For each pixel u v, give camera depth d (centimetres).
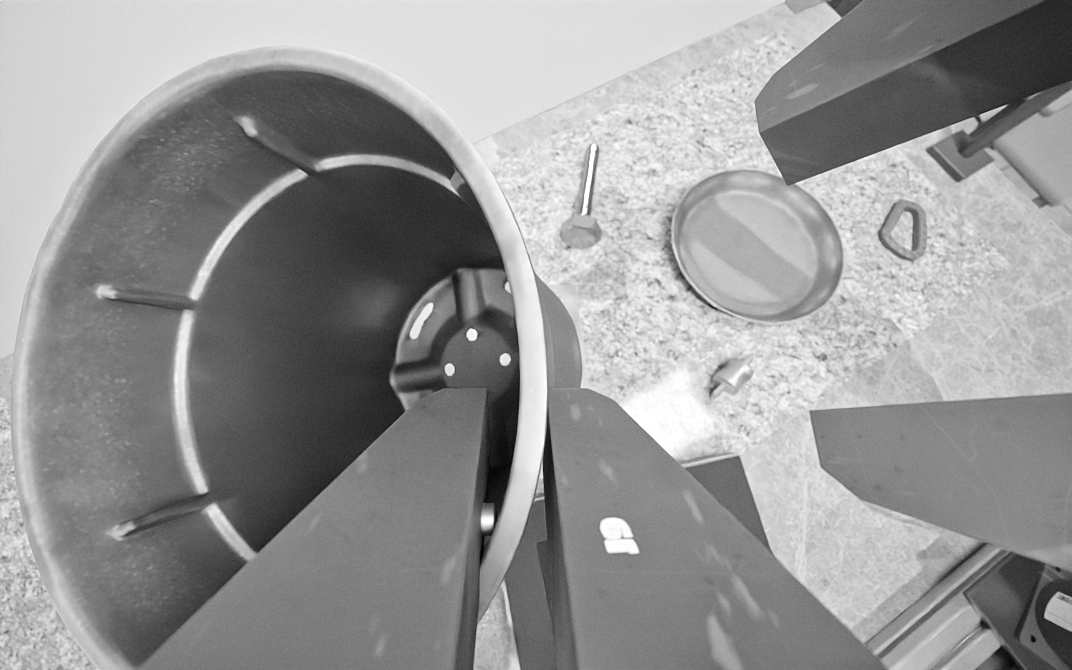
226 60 10.7
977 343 51.1
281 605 5.2
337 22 35.8
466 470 7.4
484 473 9.0
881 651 40.0
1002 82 8.6
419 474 7.3
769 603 5.3
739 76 62.1
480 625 41.0
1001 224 56.1
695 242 53.2
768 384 48.8
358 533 6.2
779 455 46.6
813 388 48.8
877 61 8.7
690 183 56.4
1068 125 112.1
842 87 9.0
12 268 39.2
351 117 11.7
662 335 50.1
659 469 7.5
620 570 5.7
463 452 7.8
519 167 56.4
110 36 29.1
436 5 38.9
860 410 7.3
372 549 5.9
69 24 27.6
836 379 49.2
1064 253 55.1
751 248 53.2
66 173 34.8
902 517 45.1
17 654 39.2
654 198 55.6
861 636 41.8
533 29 46.6
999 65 8.3
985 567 42.4
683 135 58.7
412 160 13.2
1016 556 40.0
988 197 57.3
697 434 46.9
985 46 7.9
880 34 8.8
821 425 7.6
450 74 46.0
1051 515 5.6
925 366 50.1
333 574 5.6
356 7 35.6
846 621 42.1
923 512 6.5
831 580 43.1
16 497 43.1
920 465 6.6
